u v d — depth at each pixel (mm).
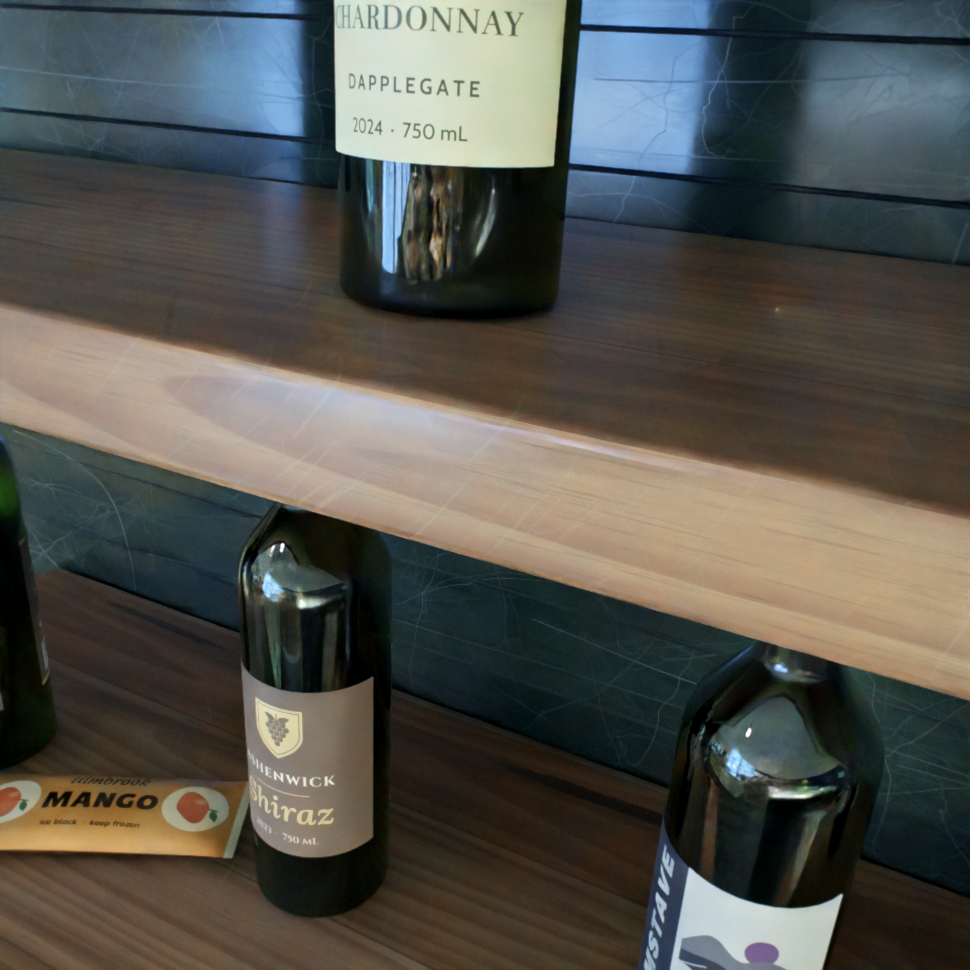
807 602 196
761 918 339
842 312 326
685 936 361
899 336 299
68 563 812
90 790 543
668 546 206
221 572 727
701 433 209
